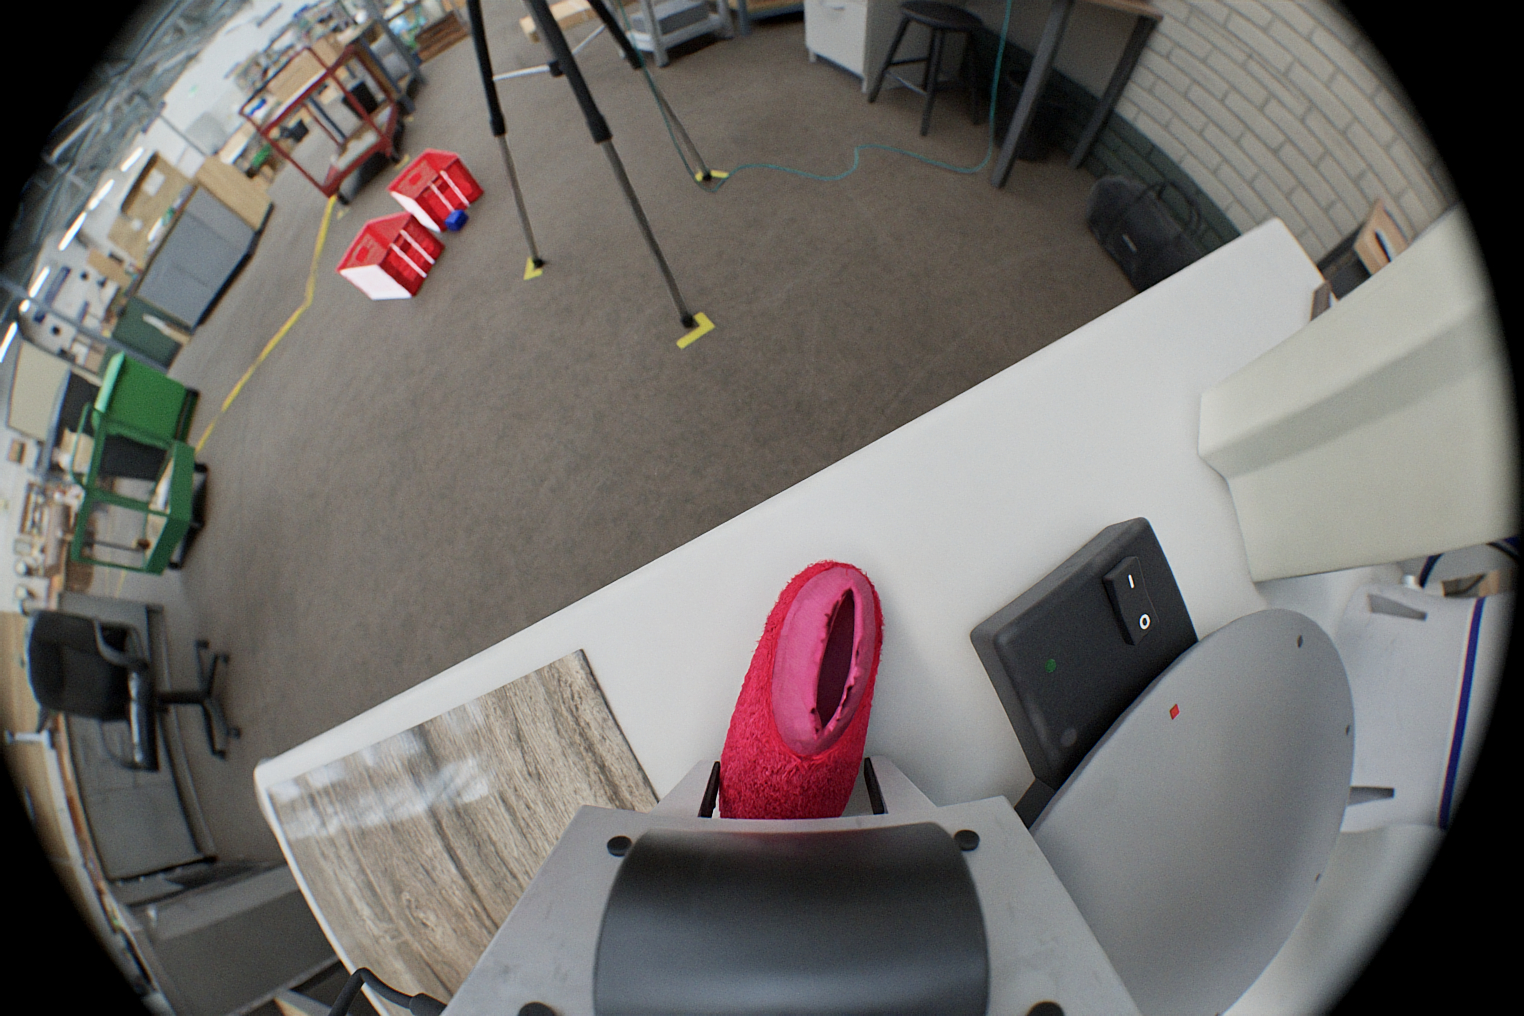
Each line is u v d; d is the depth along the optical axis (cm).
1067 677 12.2
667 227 118.6
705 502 97.9
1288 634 8.8
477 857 15.8
